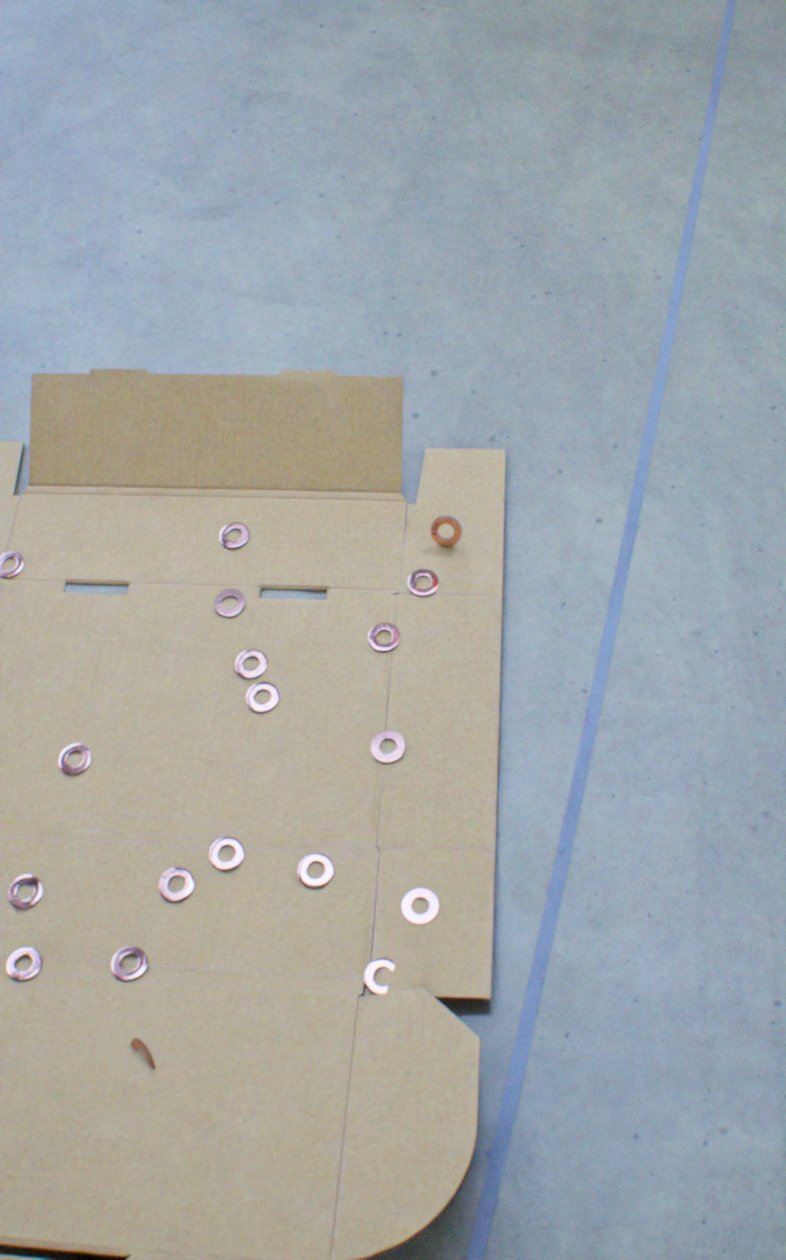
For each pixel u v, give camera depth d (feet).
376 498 3.415
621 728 3.031
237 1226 2.321
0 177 4.275
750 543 3.321
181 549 3.346
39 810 2.940
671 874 2.823
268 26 4.729
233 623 3.216
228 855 2.868
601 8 4.741
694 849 2.854
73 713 3.083
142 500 3.437
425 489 3.432
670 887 2.806
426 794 2.938
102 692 3.114
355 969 2.709
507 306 3.835
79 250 4.043
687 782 2.947
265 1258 2.278
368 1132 2.440
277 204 4.133
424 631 3.186
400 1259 2.399
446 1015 2.583
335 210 4.107
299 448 3.424
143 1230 2.315
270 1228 2.318
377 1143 2.419
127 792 2.961
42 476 3.467
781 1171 2.463
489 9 4.751
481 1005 2.674
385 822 2.903
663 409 3.589
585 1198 2.451
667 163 4.204
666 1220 2.422
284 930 2.763
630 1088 2.567
